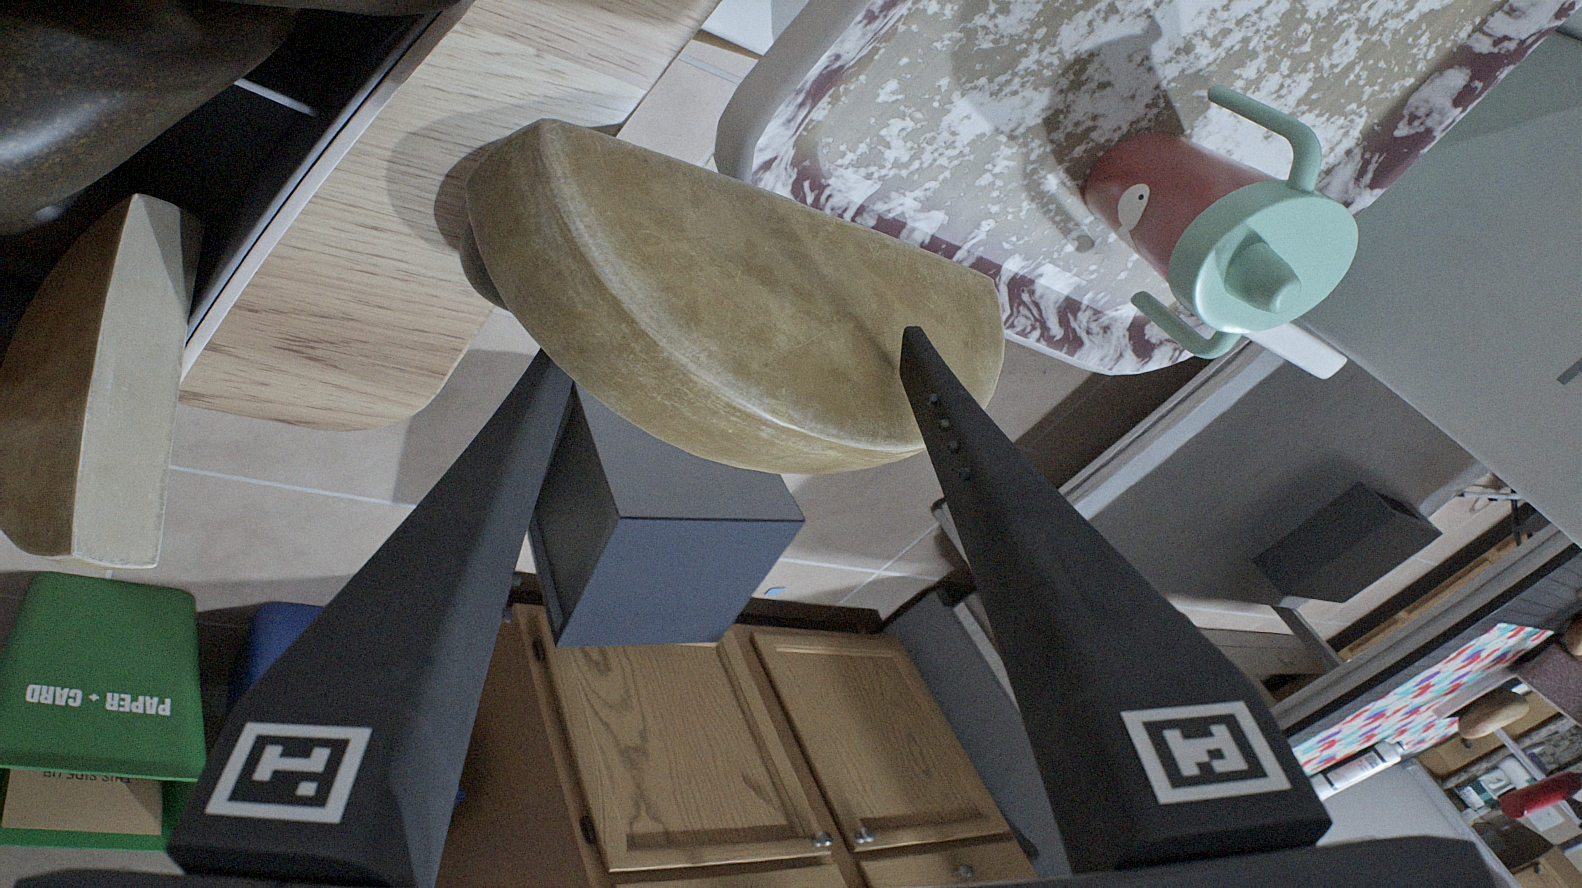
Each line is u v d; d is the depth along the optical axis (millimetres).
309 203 336
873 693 1917
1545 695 1368
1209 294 343
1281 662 3100
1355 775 1576
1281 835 80
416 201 350
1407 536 2010
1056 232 424
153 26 168
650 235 168
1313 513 2020
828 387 188
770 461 191
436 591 112
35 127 159
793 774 1593
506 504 139
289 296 366
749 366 174
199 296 271
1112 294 465
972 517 141
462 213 361
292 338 382
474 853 1535
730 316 175
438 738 100
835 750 1712
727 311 174
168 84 178
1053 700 103
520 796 1452
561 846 1315
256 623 1573
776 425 177
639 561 1236
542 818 1379
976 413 157
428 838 92
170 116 189
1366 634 3509
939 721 1928
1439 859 66
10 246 249
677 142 1131
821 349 191
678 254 171
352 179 334
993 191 397
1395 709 1365
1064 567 116
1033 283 445
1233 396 1526
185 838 75
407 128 324
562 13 306
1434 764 3114
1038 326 445
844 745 1736
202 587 1525
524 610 1642
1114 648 102
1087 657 101
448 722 104
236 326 369
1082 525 125
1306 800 80
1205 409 1532
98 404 224
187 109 192
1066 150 388
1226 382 1491
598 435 1280
